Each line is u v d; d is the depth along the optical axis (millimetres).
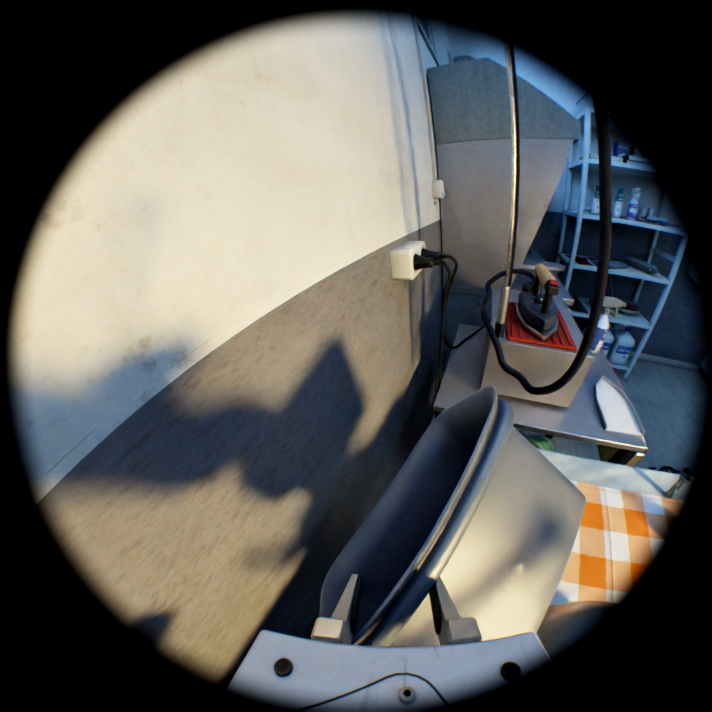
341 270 330
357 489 529
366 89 278
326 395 351
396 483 223
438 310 1041
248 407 226
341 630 63
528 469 136
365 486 575
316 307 297
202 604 174
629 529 191
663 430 931
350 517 523
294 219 233
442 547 101
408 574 89
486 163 641
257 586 255
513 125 253
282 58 145
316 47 170
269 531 272
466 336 840
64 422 87
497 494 126
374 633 80
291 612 342
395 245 489
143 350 131
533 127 490
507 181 646
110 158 79
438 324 1089
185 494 167
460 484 111
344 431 421
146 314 129
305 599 386
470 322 1071
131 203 101
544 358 455
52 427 80
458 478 217
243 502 230
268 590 277
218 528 200
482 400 173
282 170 200
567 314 541
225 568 206
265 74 140
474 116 554
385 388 573
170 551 150
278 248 224
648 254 1045
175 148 111
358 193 328
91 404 102
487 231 793
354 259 355
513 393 549
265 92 149
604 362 584
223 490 205
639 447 349
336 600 136
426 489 213
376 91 304
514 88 217
